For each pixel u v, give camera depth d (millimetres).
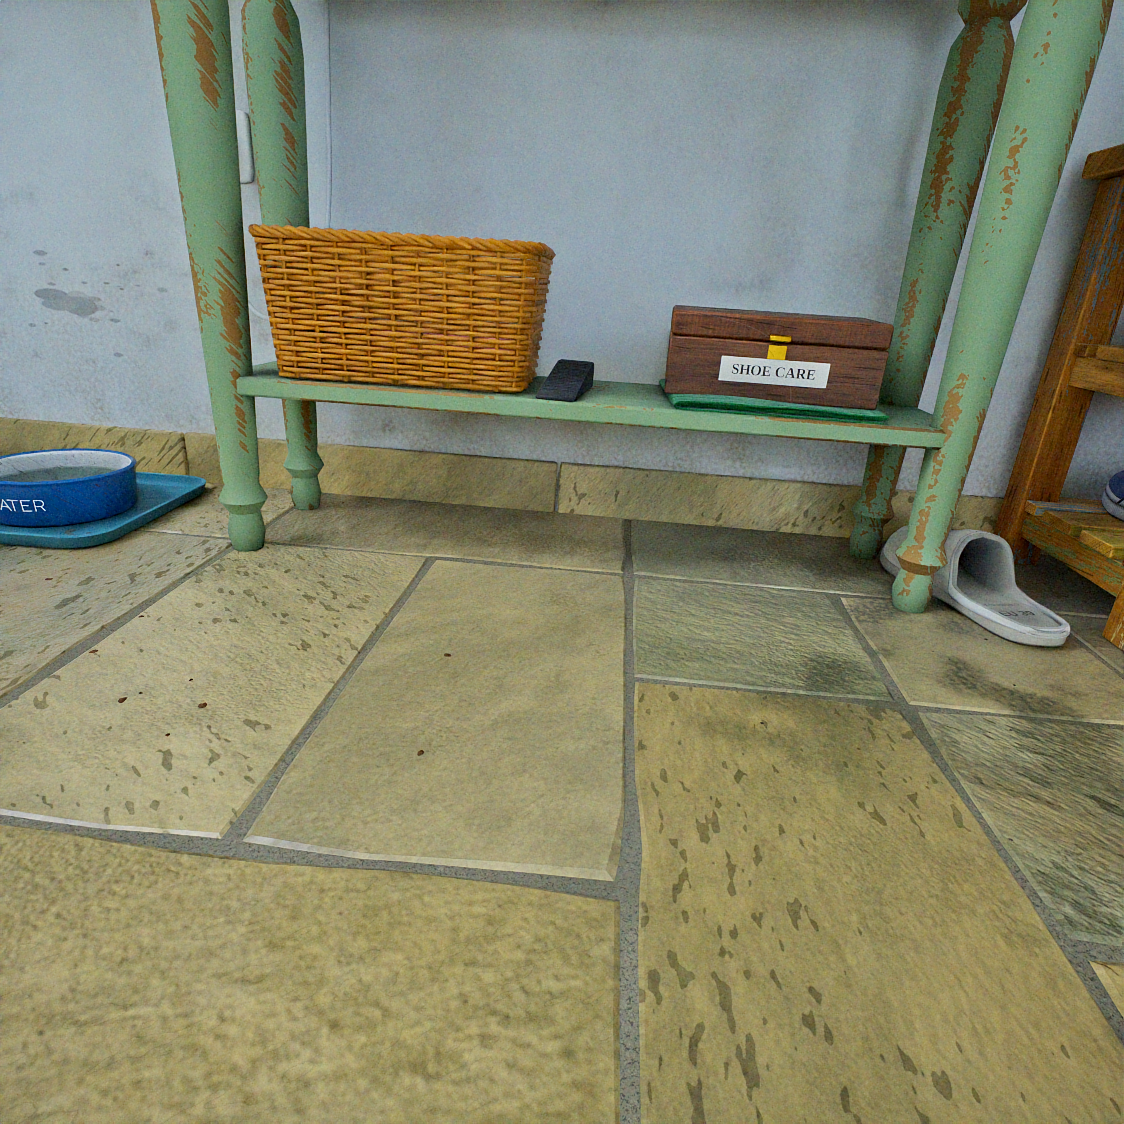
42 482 819
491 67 852
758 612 753
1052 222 857
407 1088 293
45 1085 286
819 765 513
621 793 471
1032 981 358
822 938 374
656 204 889
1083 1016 342
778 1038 323
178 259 966
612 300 935
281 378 756
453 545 884
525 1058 307
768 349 726
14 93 909
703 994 341
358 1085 293
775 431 717
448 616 700
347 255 696
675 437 992
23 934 348
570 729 535
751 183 871
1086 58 575
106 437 1057
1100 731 578
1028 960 369
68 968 333
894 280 896
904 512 988
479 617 702
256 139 804
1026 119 598
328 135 884
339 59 863
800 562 903
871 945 372
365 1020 318
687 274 915
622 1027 325
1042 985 356
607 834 435
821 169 859
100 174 935
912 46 807
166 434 1047
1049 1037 331
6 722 502
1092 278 814
